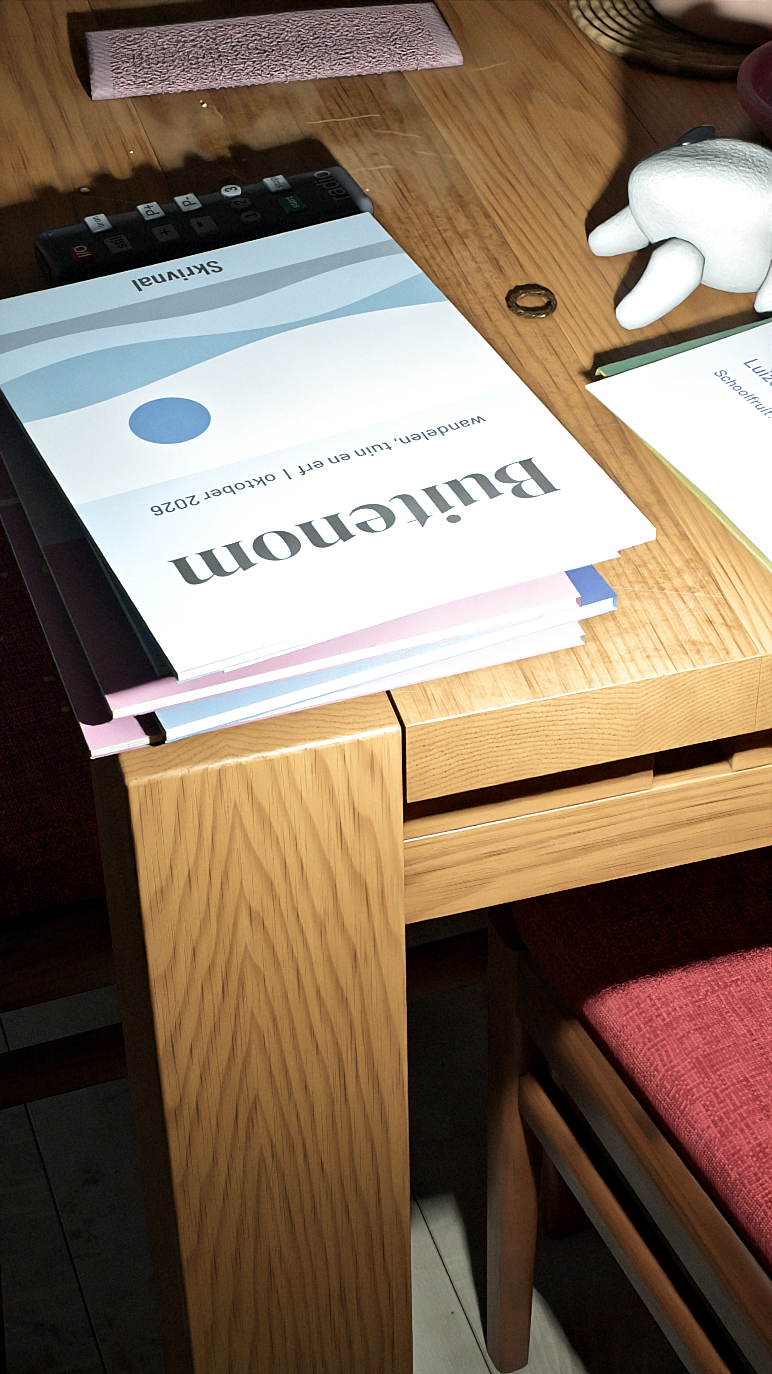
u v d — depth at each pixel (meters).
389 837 1.085
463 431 1.129
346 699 1.061
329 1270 1.258
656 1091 1.320
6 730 1.502
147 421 1.138
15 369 1.169
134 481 1.104
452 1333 1.734
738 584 1.114
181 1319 1.269
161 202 1.367
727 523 1.143
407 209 1.357
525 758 1.078
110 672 1.049
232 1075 1.151
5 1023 1.952
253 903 1.087
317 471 1.108
